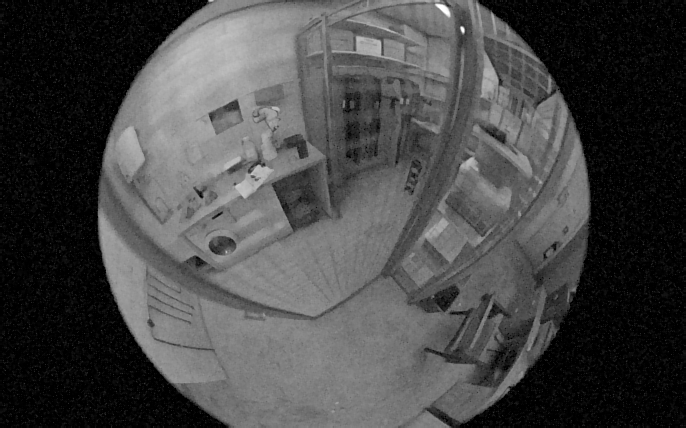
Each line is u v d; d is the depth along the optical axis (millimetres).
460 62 207
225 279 1438
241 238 1434
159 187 786
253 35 57
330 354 996
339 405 523
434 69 1605
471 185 584
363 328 1179
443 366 704
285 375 770
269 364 834
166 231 981
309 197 2164
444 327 1045
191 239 999
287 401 494
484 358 520
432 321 1127
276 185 1945
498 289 1123
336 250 1756
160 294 483
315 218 1966
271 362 858
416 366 802
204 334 801
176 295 755
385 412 385
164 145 638
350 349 1032
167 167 788
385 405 476
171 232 1060
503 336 592
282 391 598
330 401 566
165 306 464
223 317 1101
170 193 951
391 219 2013
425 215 733
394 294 1391
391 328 1153
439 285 814
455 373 563
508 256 1388
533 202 207
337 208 1914
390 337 1088
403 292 1394
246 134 1282
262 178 1194
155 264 98
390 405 464
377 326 1182
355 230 1925
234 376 562
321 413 411
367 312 1289
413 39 928
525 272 1065
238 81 841
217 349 765
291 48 855
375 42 904
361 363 918
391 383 704
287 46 816
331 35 714
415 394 517
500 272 1273
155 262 97
